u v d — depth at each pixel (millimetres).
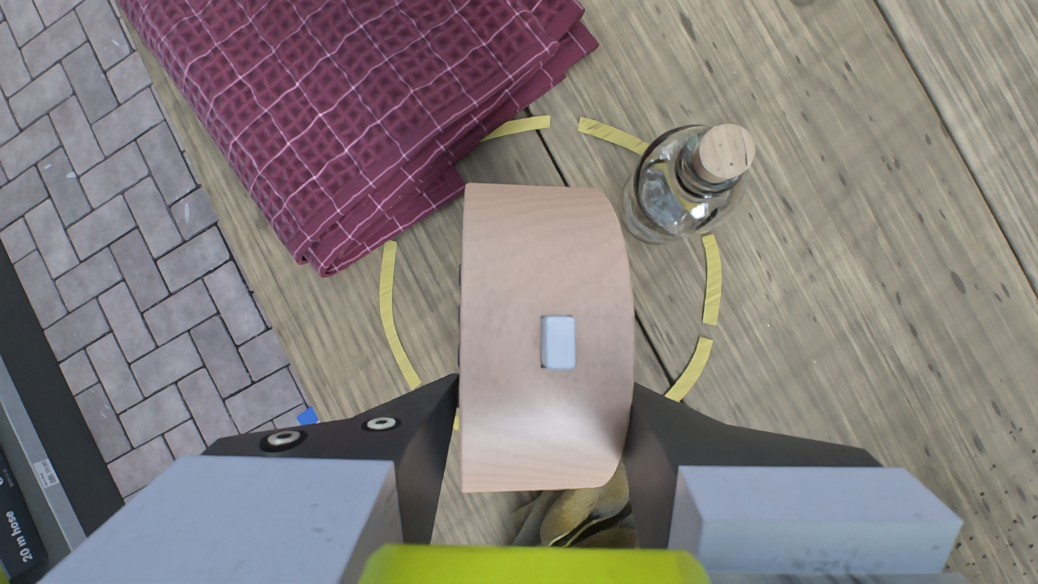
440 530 238
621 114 222
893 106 208
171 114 249
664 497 78
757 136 215
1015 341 205
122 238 1147
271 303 245
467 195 120
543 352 98
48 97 1162
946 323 208
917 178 208
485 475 112
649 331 223
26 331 1143
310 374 244
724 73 216
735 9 215
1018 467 206
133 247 1144
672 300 222
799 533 61
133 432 1159
